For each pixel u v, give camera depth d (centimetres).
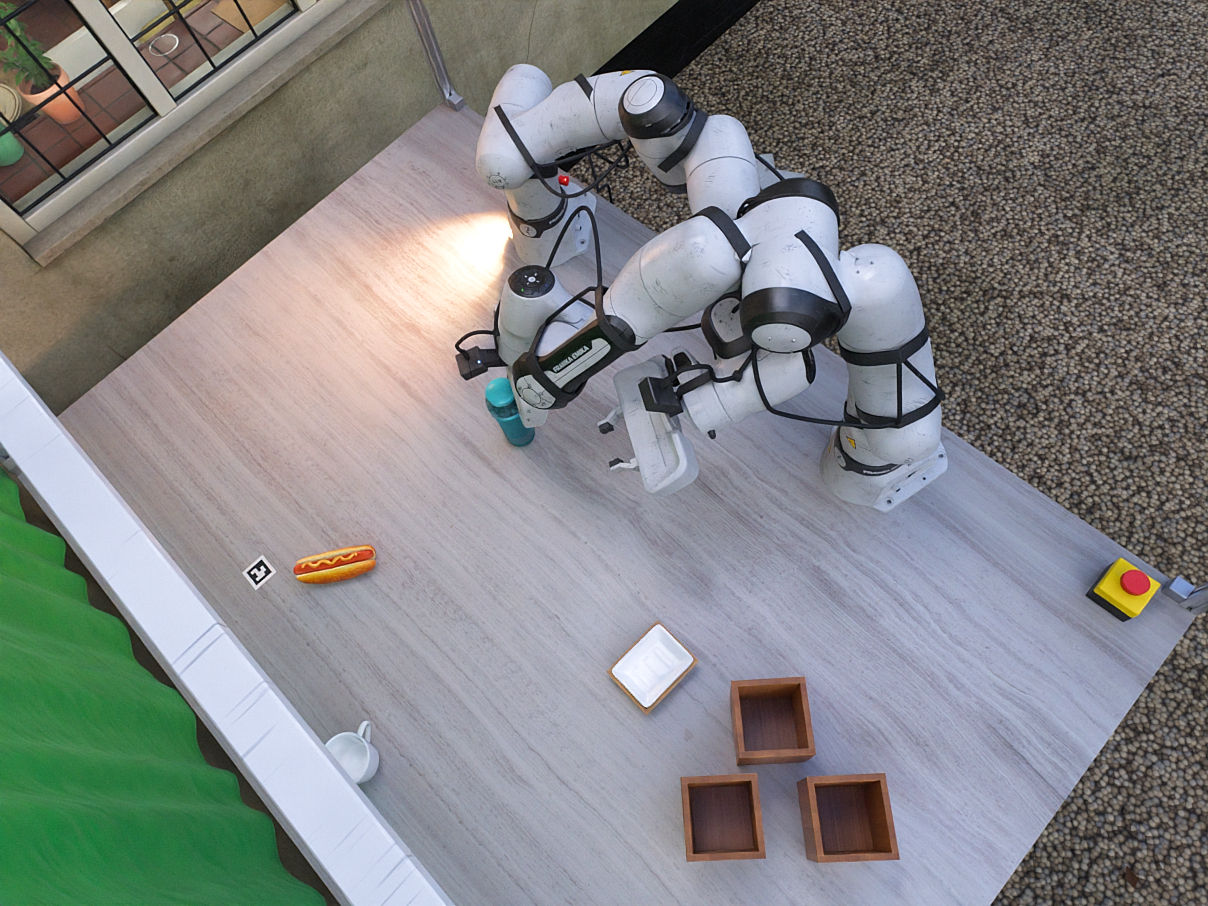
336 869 44.7
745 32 324.8
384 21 212.2
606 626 146.4
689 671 141.5
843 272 97.8
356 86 217.8
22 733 106.0
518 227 172.4
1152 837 197.8
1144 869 195.4
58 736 112.5
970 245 272.0
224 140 199.9
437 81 199.2
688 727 137.8
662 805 133.4
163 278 210.5
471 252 184.9
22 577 145.7
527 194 162.1
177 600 52.4
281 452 169.4
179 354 183.0
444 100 204.4
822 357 163.3
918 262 271.8
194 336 184.6
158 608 52.3
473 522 157.8
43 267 186.7
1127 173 276.2
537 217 168.1
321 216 194.8
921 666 137.3
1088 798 202.7
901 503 149.2
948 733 132.6
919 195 282.7
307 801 46.4
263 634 153.6
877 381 111.4
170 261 209.0
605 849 131.7
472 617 150.1
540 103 144.1
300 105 209.1
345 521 161.2
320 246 191.0
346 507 162.4
